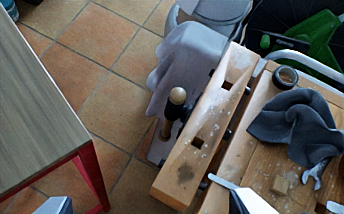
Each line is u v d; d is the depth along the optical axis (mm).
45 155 521
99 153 1429
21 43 599
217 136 602
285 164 599
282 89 664
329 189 590
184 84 937
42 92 565
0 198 503
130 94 1570
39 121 543
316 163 590
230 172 577
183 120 662
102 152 1432
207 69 860
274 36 1055
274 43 1071
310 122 580
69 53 1615
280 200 569
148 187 1398
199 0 1005
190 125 604
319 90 680
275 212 112
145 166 1434
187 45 825
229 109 630
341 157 607
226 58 679
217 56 814
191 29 844
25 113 545
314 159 590
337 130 583
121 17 1754
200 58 838
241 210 118
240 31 1229
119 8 1776
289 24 1088
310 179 593
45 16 1686
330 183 596
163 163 613
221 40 852
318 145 599
